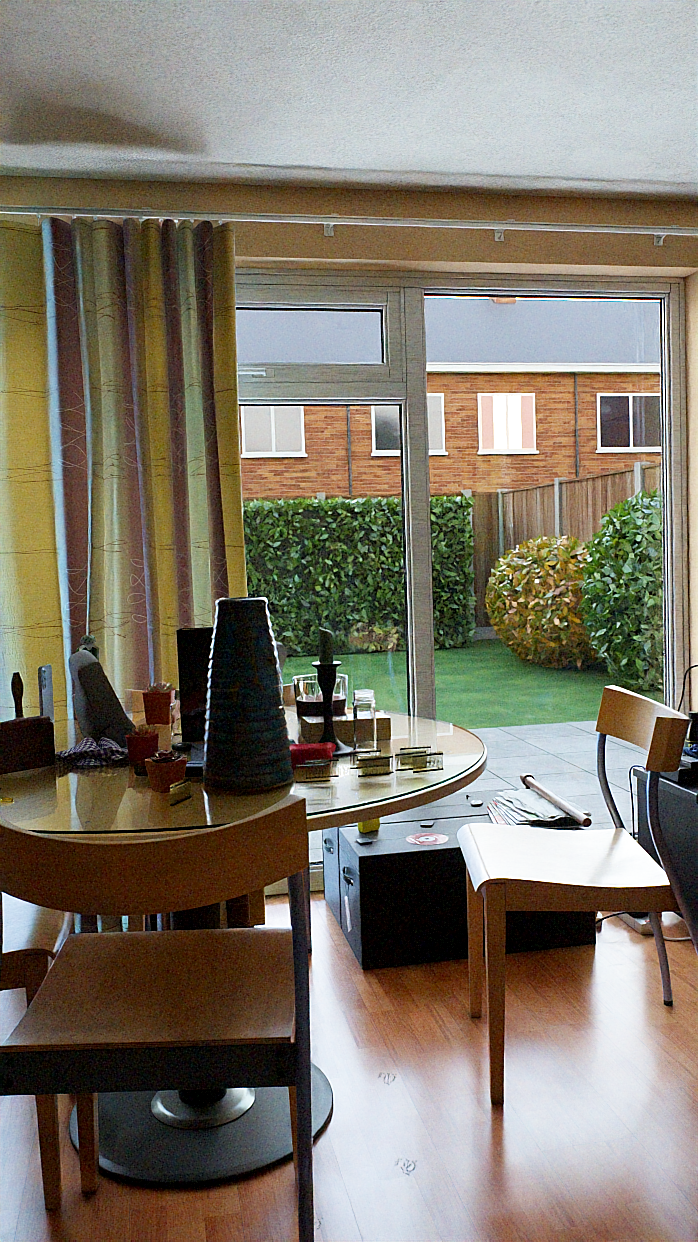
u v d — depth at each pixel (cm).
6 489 297.0
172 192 313.5
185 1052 147.5
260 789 171.2
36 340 298.4
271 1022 153.0
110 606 301.3
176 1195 184.7
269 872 145.1
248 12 216.9
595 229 329.2
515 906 208.9
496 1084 211.2
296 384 337.2
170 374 299.8
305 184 319.3
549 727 644.9
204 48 231.6
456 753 199.8
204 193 315.4
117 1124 205.5
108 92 252.0
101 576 303.3
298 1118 144.1
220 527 300.9
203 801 167.4
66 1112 213.6
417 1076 223.6
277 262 326.5
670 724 202.7
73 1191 186.8
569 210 339.0
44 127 271.1
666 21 226.3
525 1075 222.5
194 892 141.0
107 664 308.2
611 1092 214.5
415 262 331.6
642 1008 252.6
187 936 181.8
